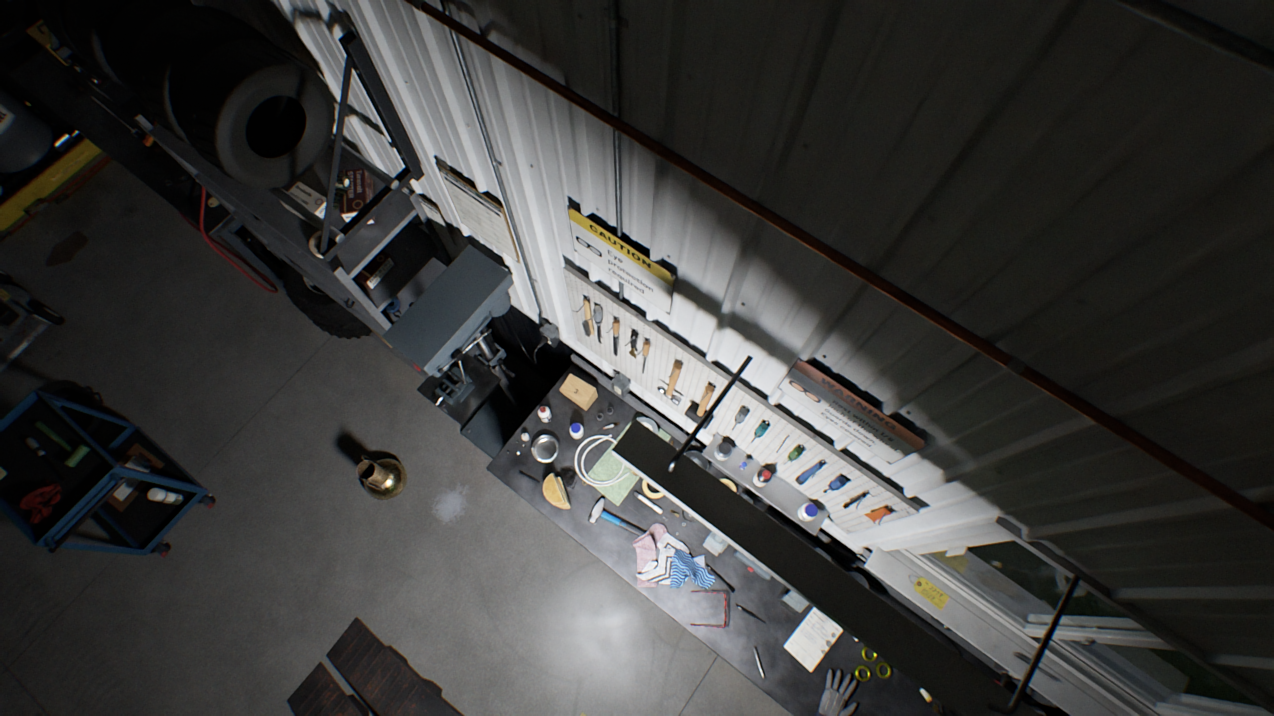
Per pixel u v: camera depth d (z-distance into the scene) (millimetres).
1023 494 1486
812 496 2380
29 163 4485
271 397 4057
